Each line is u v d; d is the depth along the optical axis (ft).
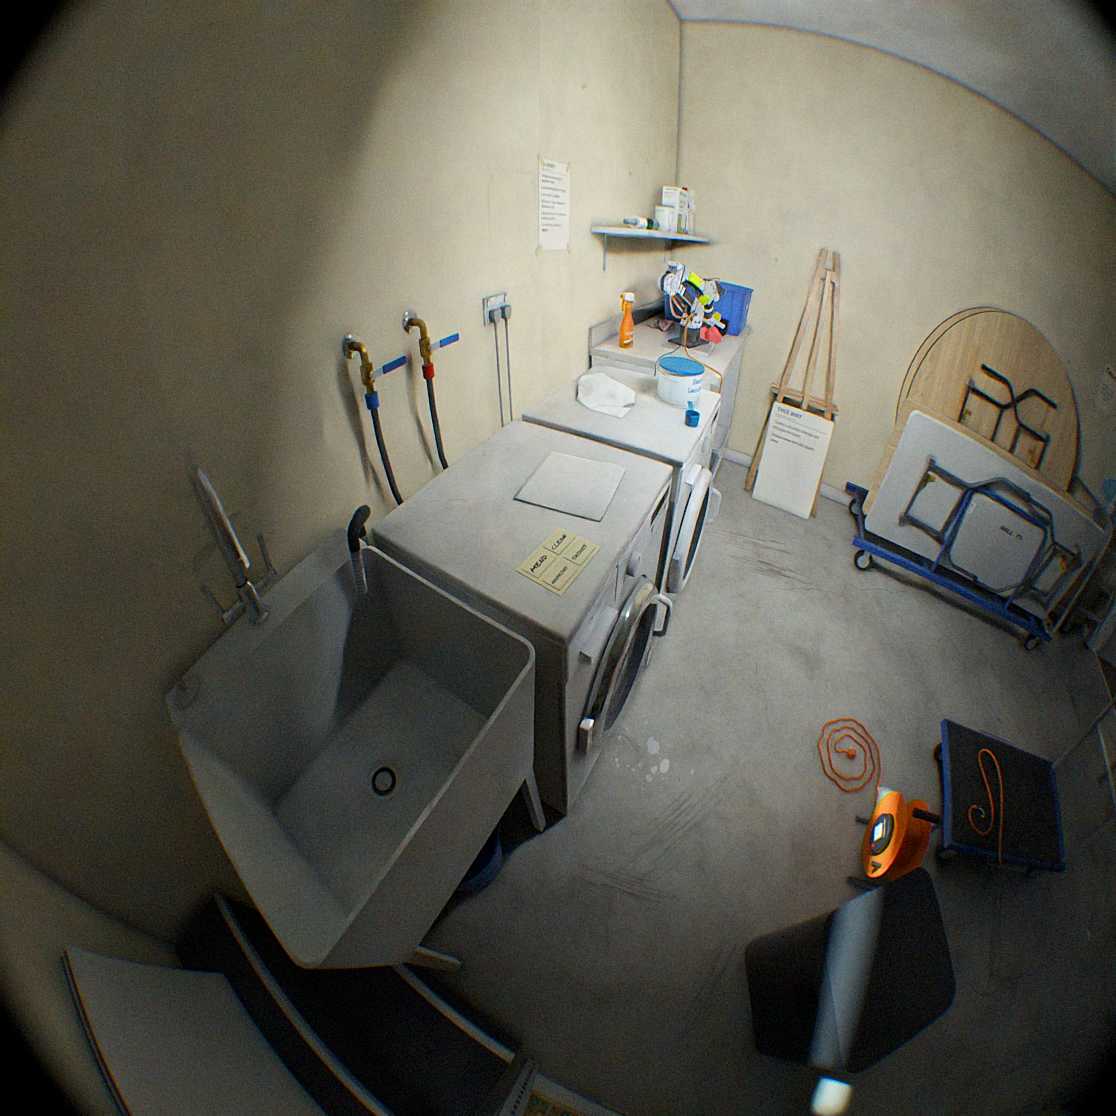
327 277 2.061
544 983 2.705
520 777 2.527
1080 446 3.801
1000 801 2.656
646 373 5.437
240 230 1.393
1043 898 1.698
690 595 6.342
